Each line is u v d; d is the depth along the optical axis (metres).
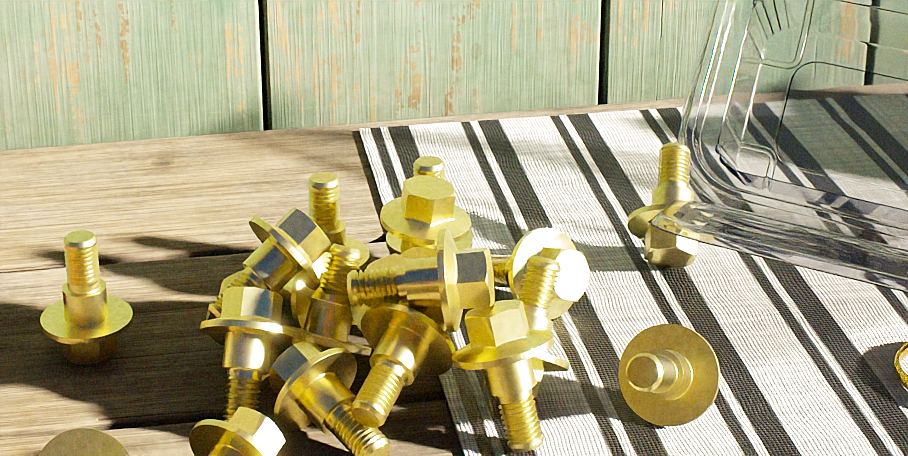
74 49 0.853
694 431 0.621
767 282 0.714
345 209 0.791
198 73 0.863
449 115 0.884
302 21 0.859
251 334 0.630
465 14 0.866
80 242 0.666
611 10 0.872
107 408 0.652
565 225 0.765
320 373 0.620
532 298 0.637
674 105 0.880
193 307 0.717
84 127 0.868
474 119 0.875
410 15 0.863
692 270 0.725
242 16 0.855
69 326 0.676
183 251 0.762
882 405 0.631
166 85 0.864
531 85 0.883
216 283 0.735
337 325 0.650
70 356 0.680
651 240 0.716
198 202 0.804
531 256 0.642
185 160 0.845
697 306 0.699
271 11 0.856
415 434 0.629
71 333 0.671
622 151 0.831
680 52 0.883
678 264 0.723
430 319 0.610
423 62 0.873
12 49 0.850
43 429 0.644
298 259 0.644
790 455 0.606
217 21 0.855
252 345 0.629
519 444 0.607
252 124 0.876
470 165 0.824
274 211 0.792
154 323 0.707
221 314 0.638
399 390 0.610
